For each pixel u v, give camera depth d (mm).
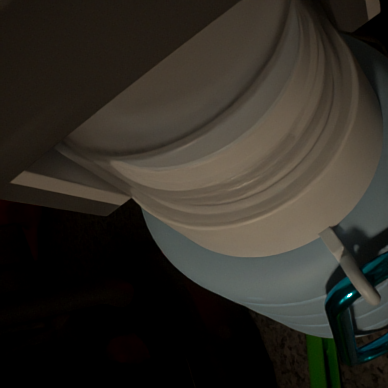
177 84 105
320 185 124
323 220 135
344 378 338
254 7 104
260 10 103
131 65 69
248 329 388
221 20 106
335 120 124
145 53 68
